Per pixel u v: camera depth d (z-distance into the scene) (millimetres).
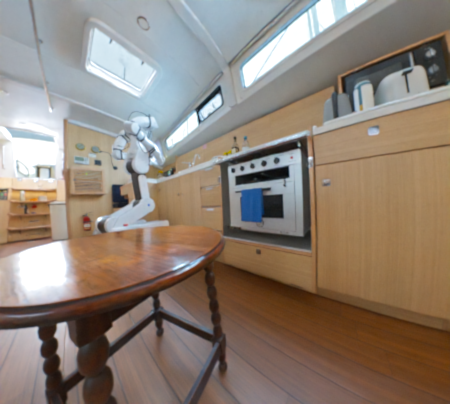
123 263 189
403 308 460
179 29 952
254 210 808
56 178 2646
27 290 121
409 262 452
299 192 693
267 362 407
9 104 1456
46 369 234
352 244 564
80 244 292
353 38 707
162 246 264
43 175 3185
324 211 629
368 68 743
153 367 400
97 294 121
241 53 1075
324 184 621
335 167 593
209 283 363
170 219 1627
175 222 1550
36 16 760
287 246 733
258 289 785
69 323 132
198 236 335
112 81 1337
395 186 473
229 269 1045
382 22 615
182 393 336
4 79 1128
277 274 742
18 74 1126
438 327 426
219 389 344
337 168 589
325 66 872
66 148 1893
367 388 309
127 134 1438
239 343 475
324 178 623
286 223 739
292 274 689
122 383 353
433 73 571
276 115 1229
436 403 250
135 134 1119
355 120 535
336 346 434
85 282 140
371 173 516
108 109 1751
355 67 839
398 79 487
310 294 711
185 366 404
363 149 528
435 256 409
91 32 909
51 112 1707
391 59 674
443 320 420
